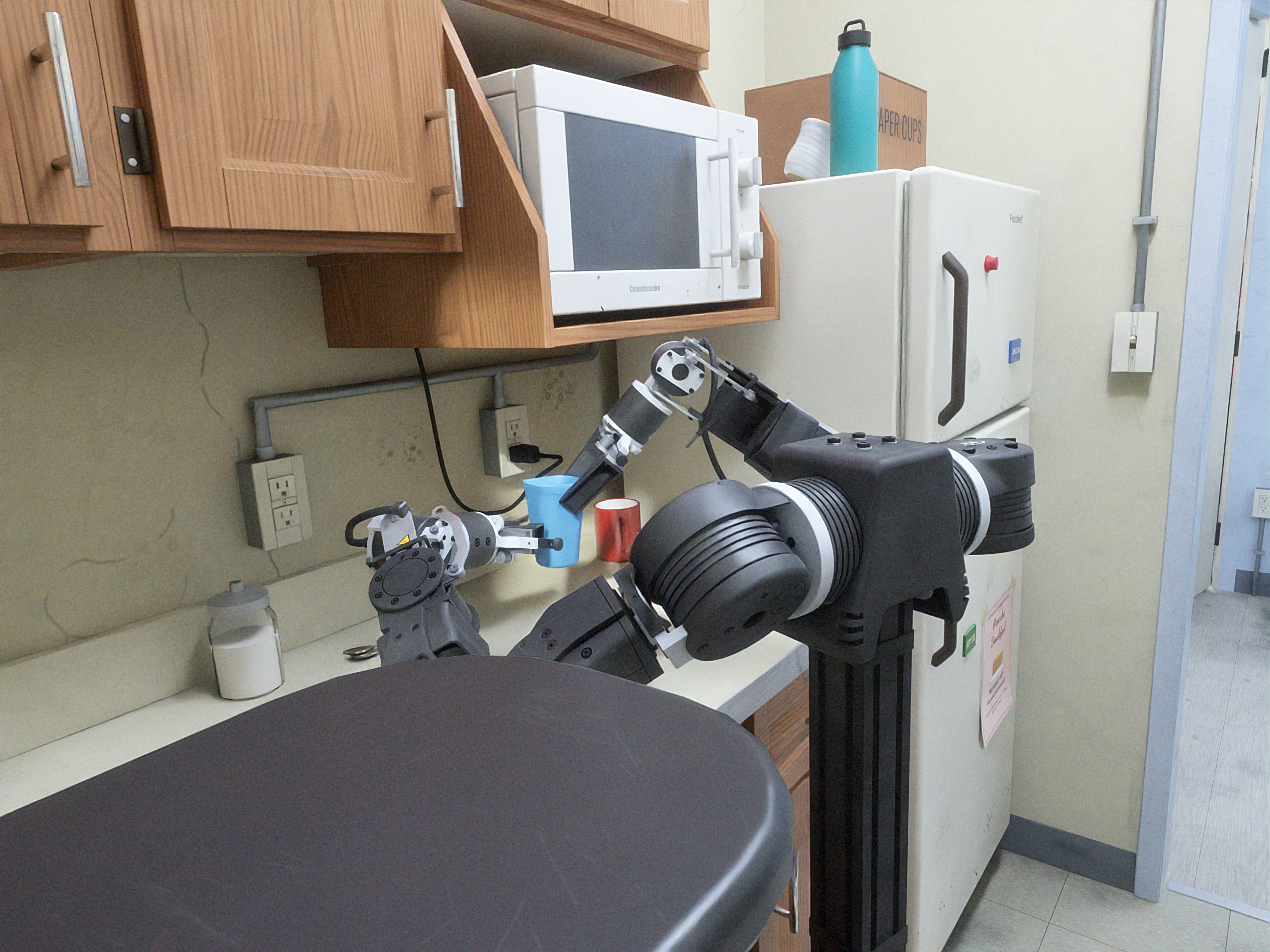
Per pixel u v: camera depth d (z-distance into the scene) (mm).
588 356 1589
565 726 280
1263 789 2239
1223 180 1536
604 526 1453
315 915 199
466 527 794
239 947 190
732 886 204
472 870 212
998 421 1592
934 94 1815
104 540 986
